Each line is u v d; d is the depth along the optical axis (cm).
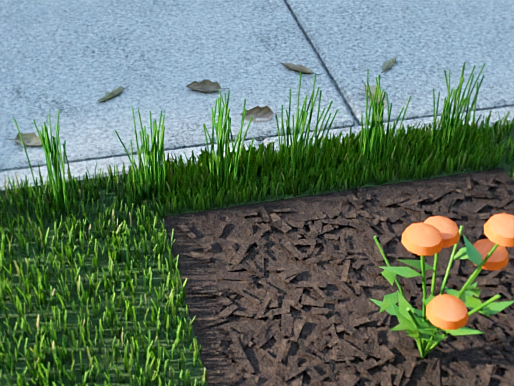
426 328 89.9
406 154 122.8
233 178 117.2
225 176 118.2
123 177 117.8
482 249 89.3
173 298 103.6
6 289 101.5
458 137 126.5
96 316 101.0
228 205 117.0
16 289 101.7
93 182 119.7
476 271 88.1
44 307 101.8
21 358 95.9
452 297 84.7
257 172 122.1
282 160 121.0
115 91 135.1
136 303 102.7
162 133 108.0
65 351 94.8
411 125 128.6
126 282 105.0
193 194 115.9
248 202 117.6
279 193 118.6
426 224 85.7
